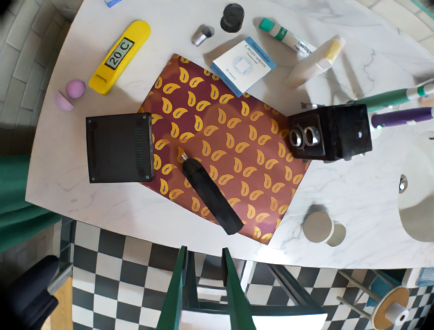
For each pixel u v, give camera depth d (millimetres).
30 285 516
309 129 320
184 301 494
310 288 1367
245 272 1157
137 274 1211
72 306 1148
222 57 364
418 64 415
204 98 393
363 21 369
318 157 336
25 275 534
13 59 461
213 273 1273
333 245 394
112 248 1190
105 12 365
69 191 364
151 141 367
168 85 384
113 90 373
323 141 311
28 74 549
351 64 437
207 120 394
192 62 379
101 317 1176
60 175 361
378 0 318
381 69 450
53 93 356
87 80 365
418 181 668
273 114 410
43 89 656
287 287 700
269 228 413
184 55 389
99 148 341
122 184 378
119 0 364
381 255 459
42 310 573
